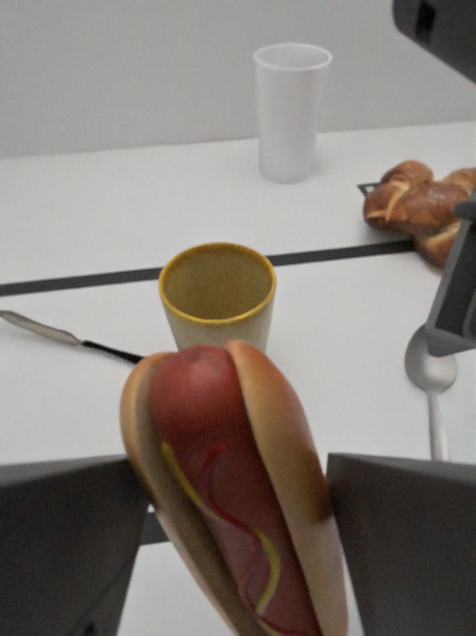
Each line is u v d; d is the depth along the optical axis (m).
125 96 0.598
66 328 0.410
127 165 0.616
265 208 0.539
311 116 0.511
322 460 0.319
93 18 0.528
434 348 0.222
